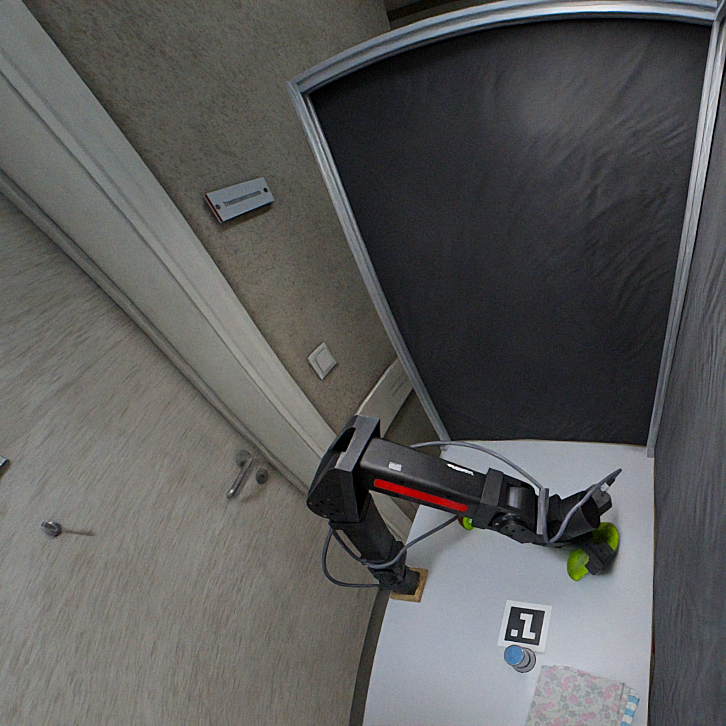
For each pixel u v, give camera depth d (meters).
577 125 0.185
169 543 0.352
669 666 0.471
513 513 0.413
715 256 0.263
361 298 0.636
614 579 0.682
